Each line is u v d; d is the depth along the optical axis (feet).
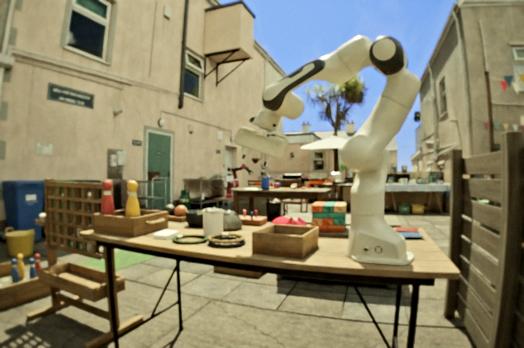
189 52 27.435
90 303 6.587
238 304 7.151
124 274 8.926
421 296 7.170
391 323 5.904
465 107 24.461
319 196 14.553
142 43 21.185
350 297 7.447
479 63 23.209
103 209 4.122
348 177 26.081
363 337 5.413
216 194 32.234
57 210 5.829
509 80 13.182
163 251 3.450
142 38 21.148
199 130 29.095
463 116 25.966
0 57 11.161
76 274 6.224
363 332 5.609
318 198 14.568
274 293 7.861
